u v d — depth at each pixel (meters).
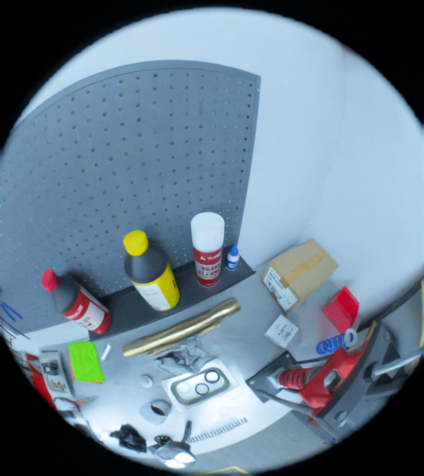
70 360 0.293
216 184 0.310
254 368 0.439
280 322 0.547
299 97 0.241
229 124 0.226
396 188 0.272
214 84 0.155
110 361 0.383
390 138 0.187
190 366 0.413
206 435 0.202
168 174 0.242
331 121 0.352
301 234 0.900
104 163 0.165
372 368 0.071
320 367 0.209
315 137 0.380
